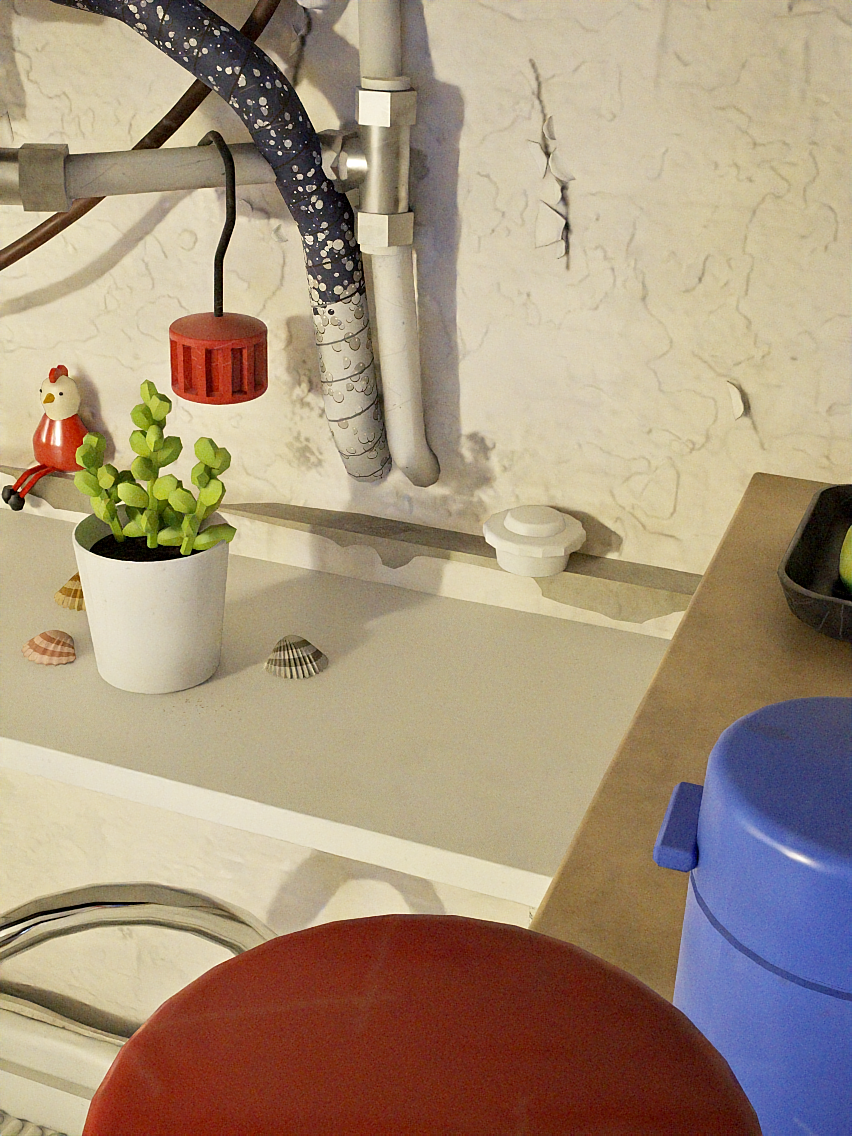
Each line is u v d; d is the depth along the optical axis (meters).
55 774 0.587
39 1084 0.906
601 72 0.623
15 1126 0.907
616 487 0.696
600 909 0.377
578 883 0.387
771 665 0.500
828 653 0.509
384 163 0.634
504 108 0.644
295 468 0.758
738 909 0.143
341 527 0.732
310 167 0.635
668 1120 0.071
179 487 0.602
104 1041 0.902
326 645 0.669
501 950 0.082
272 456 0.760
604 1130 0.070
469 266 0.679
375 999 0.078
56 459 0.781
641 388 0.671
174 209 0.723
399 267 0.656
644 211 0.639
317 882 0.826
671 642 0.514
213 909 0.687
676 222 0.635
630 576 0.690
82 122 0.723
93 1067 0.891
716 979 0.149
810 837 0.137
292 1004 0.077
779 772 0.146
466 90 0.647
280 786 0.564
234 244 0.718
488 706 0.623
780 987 0.142
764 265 0.629
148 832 0.862
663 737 0.455
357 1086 0.072
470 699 0.628
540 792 0.565
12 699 0.618
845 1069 0.142
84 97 0.718
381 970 0.080
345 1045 0.075
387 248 0.651
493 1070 0.073
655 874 0.391
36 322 0.780
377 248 0.651
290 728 0.603
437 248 0.682
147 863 0.871
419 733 0.602
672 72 0.612
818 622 0.510
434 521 0.736
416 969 0.080
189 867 0.861
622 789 0.428
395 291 0.660
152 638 0.608
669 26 0.604
